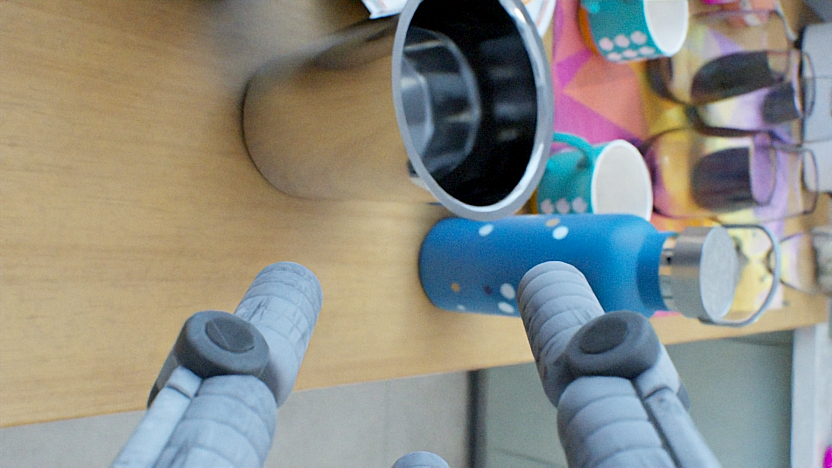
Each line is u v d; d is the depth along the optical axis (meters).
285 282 0.143
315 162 0.358
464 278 0.472
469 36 0.375
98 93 0.342
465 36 0.376
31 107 0.320
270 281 0.143
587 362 0.110
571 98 0.649
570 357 0.114
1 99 0.311
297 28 0.426
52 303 0.327
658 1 0.670
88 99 0.338
